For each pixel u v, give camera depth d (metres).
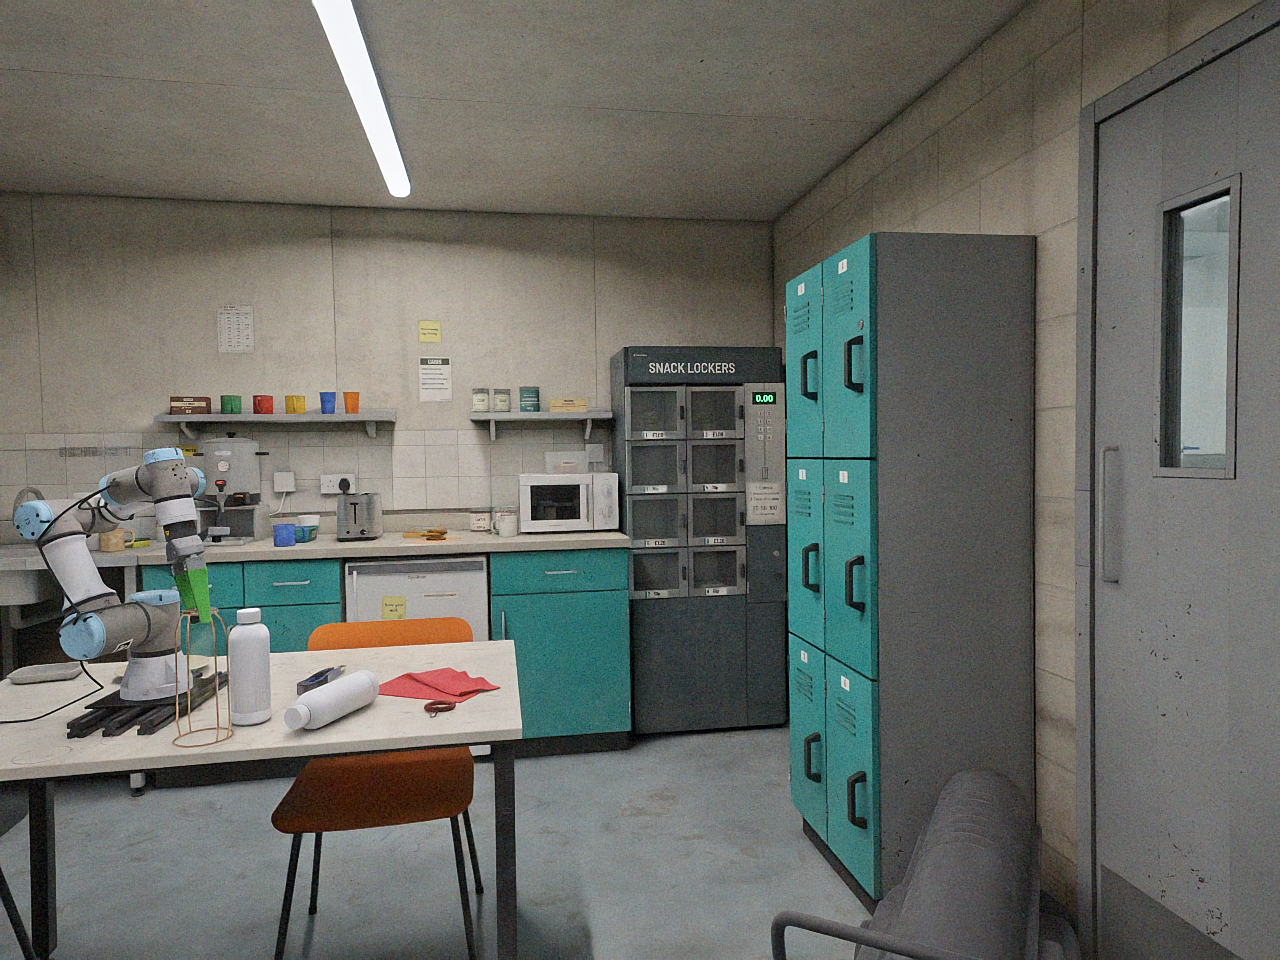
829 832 2.375
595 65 2.415
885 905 1.605
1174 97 1.701
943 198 2.542
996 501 2.120
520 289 3.869
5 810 1.907
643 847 2.604
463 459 3.844
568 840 2.659
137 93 2.580
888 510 2.071
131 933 2.205
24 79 2.490
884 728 2.089
